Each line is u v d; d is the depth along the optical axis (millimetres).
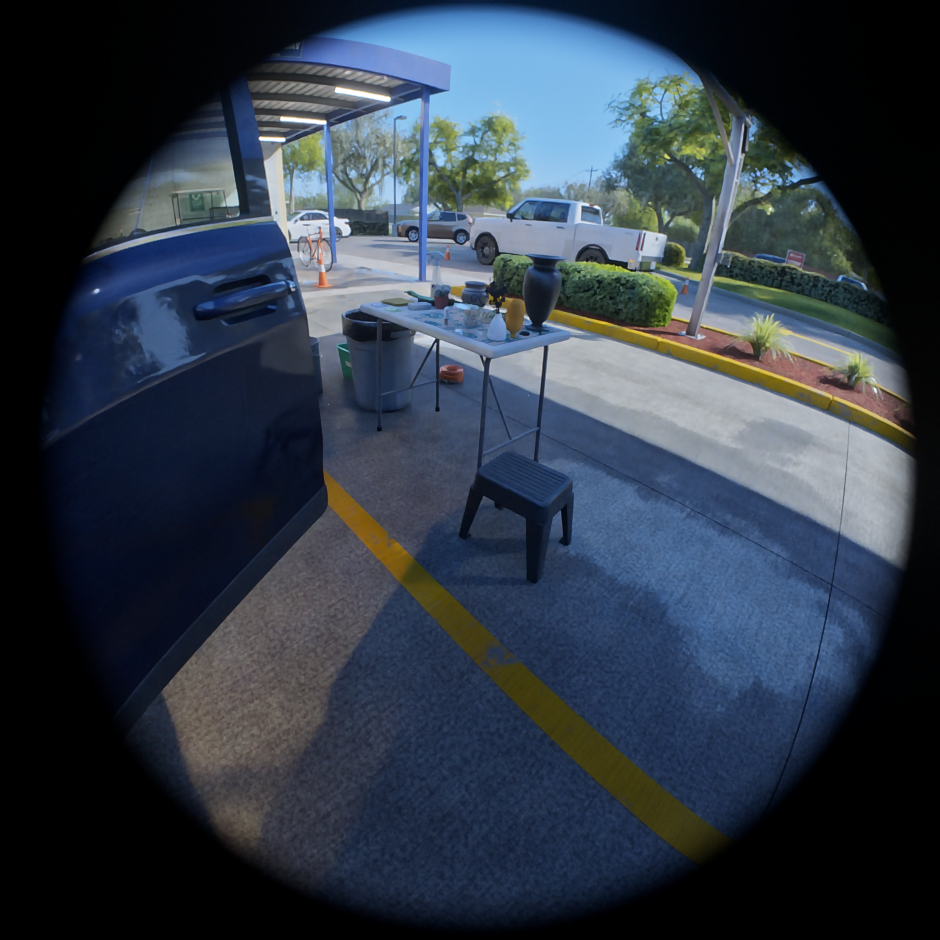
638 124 17114
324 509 1152
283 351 814
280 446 876
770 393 3650
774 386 3733
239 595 869
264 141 10977
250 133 653
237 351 694
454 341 1598
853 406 3245
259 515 878
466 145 26178
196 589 738
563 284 5840
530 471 1519
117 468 519
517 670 1175
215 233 631
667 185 39332
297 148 21288
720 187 15169
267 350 768
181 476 637
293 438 914
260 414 792
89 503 482
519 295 6506
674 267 16820
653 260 9567
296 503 1013
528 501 1371
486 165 26052
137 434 541
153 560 611
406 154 32538
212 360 645
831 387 3792
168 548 638
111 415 492
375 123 31294
